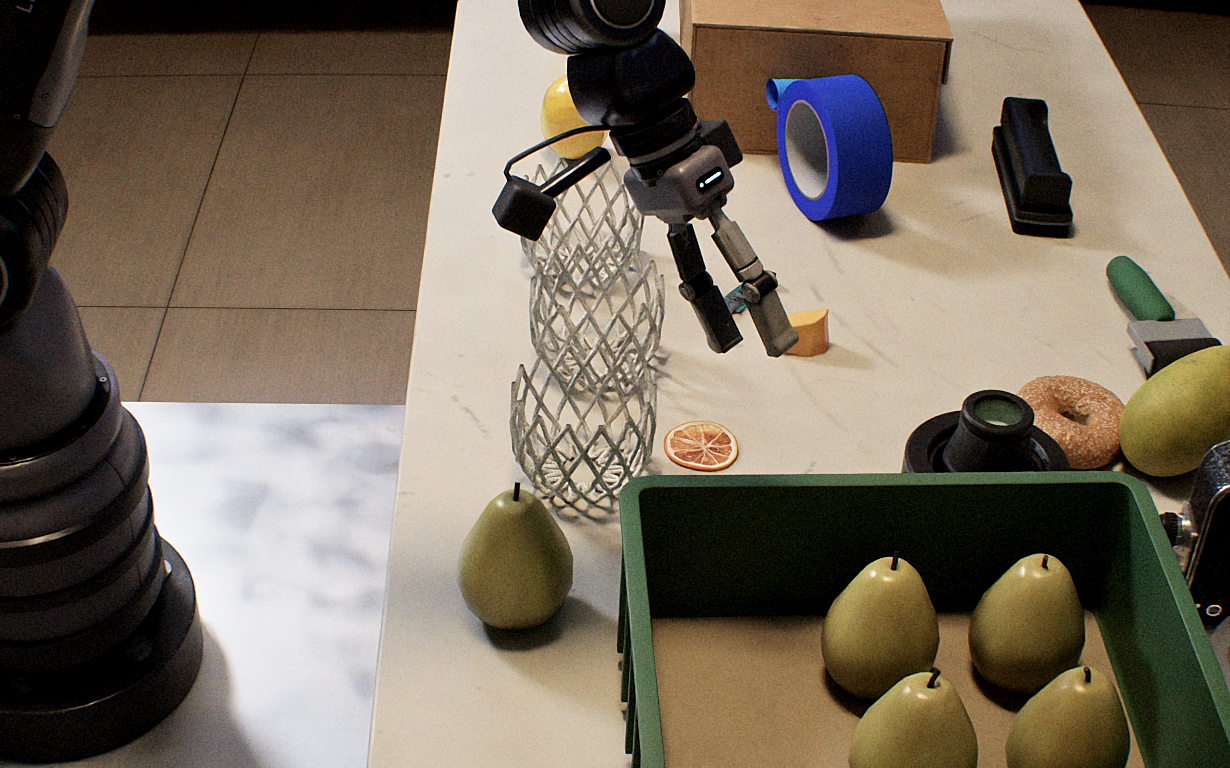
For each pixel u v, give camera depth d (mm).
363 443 1423
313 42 3565
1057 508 1074
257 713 1189
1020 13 1849
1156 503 1215
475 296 1382
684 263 1012
